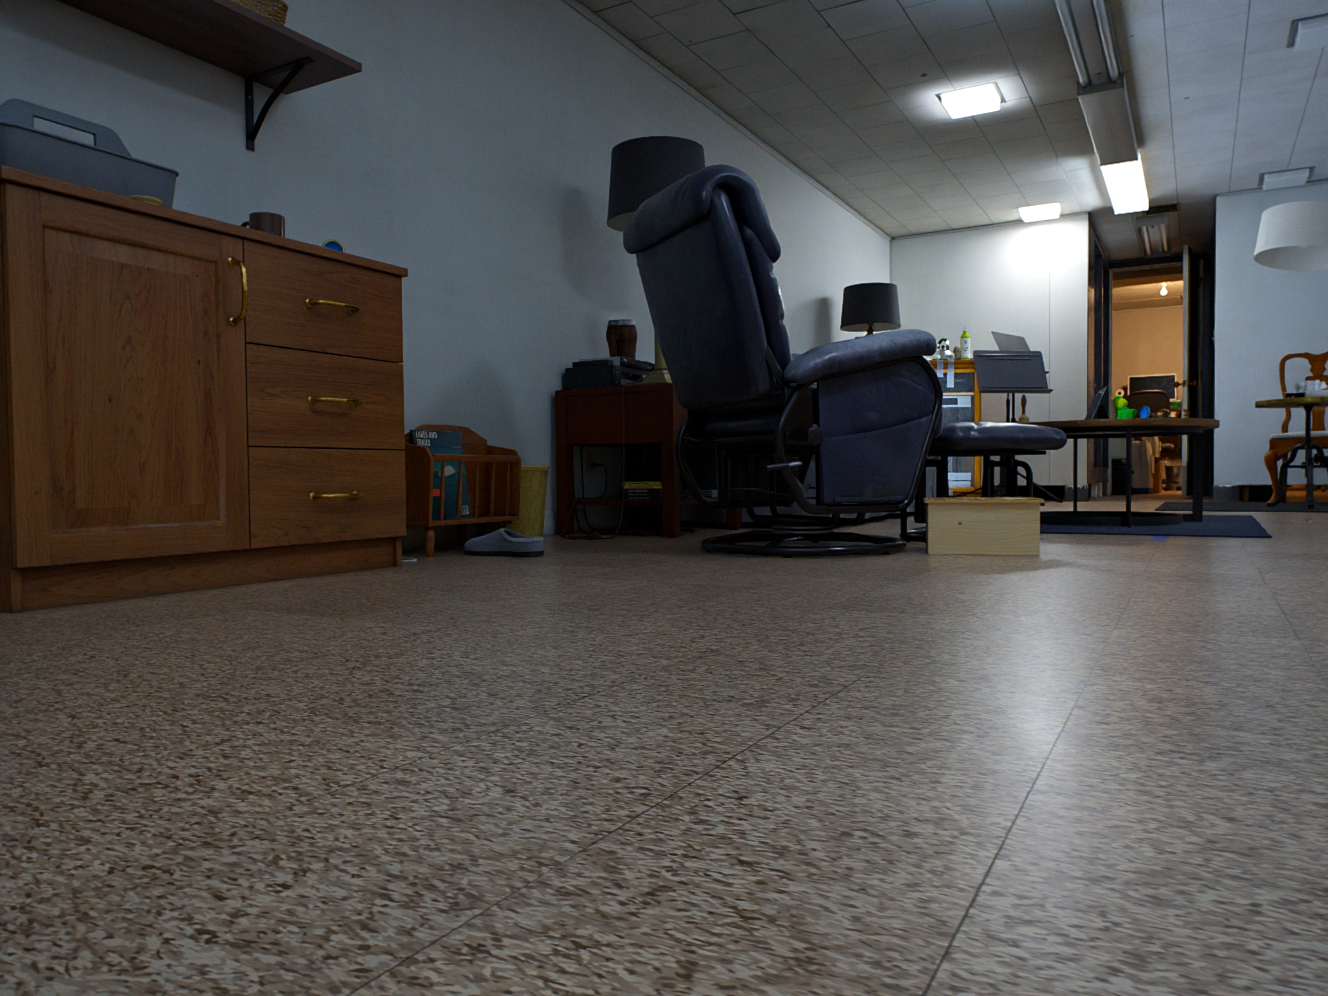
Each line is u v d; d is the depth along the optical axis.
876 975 0.440
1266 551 2.678
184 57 2.371
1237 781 0.709
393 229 2.989
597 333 4.007
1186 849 0.583
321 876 0.556
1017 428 3.016
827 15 3.968
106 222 1.787
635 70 4.262
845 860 0.571
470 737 0.848
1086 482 7.093
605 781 0.723
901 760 0.768
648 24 4.039
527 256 3.586
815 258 6.275
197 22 2.209
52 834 0.626
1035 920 0.493
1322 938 0.471
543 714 0.928
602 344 4.041
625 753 0.795
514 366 3.522
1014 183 6.322
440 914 0.506
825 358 2.515
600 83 4.014
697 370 2.765
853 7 3.898
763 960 0.455
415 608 1.684
